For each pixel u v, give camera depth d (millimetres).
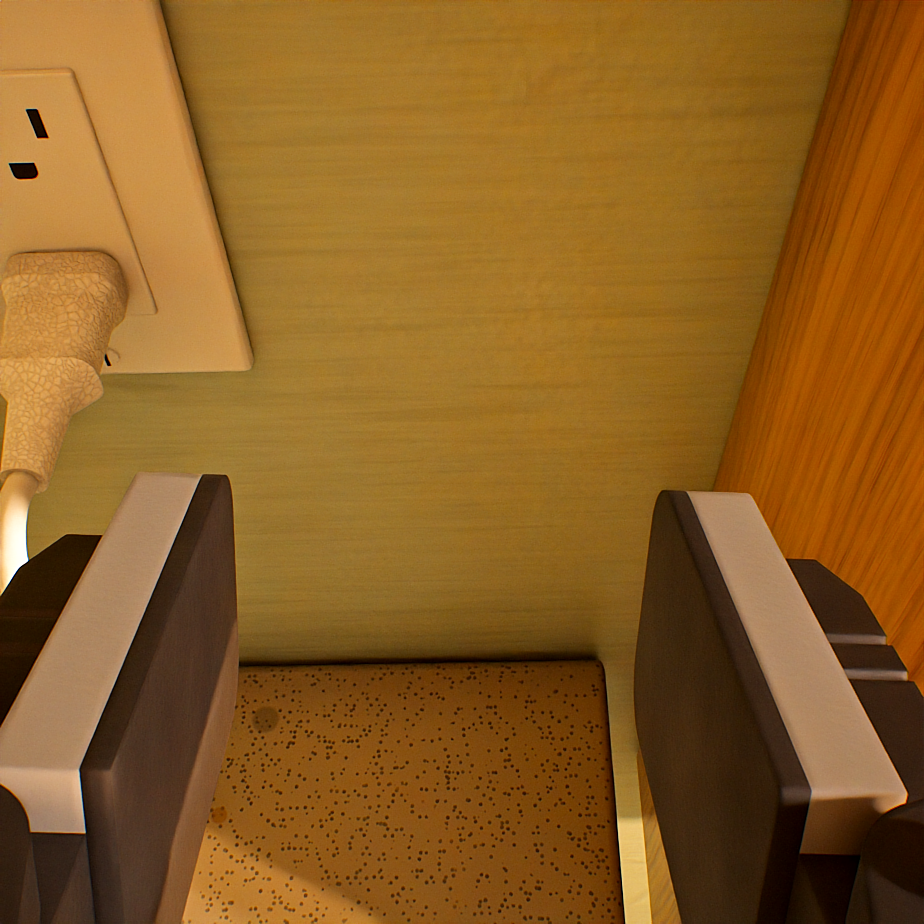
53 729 62
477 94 229
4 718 69
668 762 87
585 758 415
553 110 232
